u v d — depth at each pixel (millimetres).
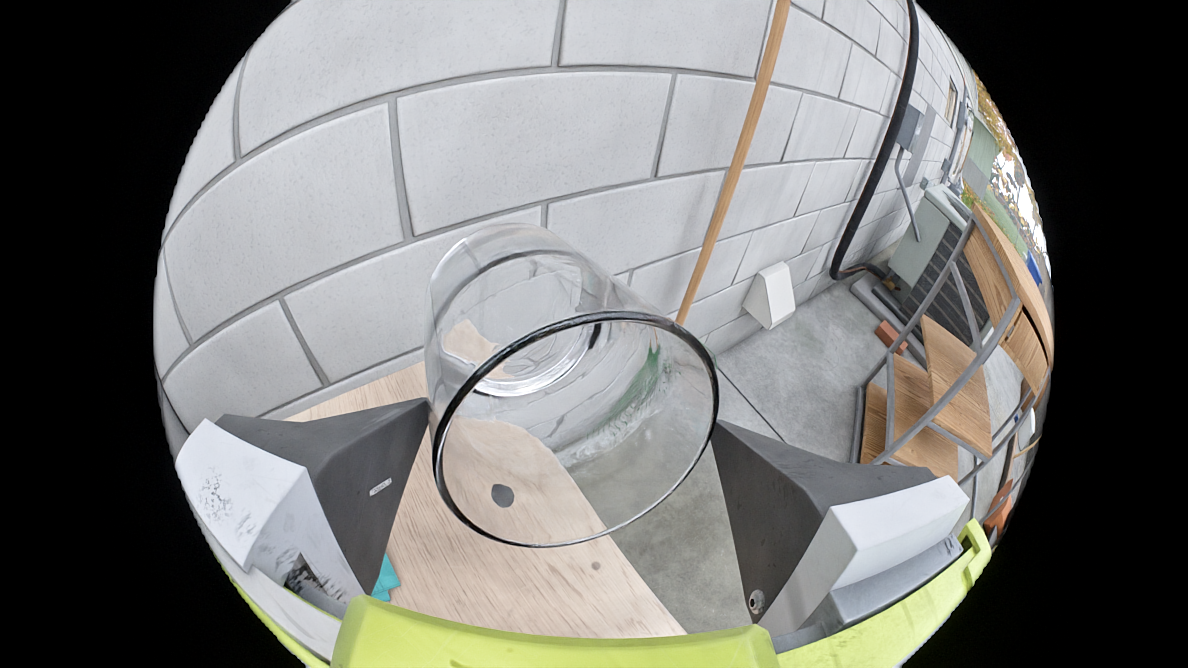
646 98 531
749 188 849
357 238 427
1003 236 678
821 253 1472
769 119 712
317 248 395
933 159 1947
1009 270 520
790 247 1228
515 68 397
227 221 272
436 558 212
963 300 803
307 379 501
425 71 336
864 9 553
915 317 1140
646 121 564
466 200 492
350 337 514
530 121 462
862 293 1873
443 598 194
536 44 384
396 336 571
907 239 1580
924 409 1111
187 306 263
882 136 1110
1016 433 1215
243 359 392
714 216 750
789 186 948
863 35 638
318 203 360
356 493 63
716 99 601
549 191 562
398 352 595
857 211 1313
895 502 50
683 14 438
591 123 515
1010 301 532
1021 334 496
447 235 512
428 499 238
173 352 253
